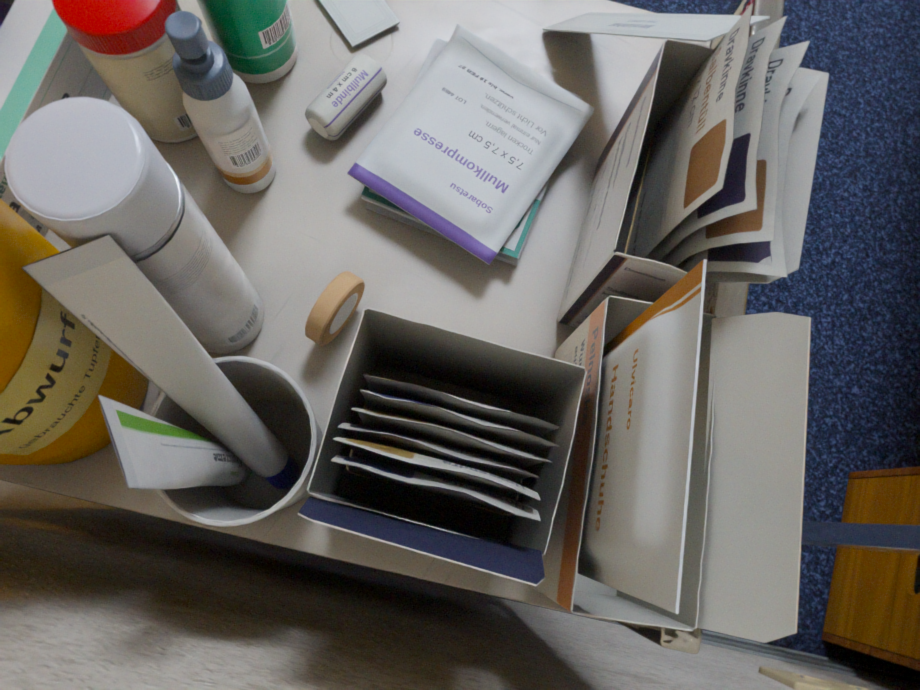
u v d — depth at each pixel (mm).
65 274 250
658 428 247
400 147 441
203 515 327
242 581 601
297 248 452
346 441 285
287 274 448
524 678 473
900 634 910
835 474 1131
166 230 269
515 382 386
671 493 233
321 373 435
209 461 328
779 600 278
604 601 376
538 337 453
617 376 303
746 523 301
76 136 238
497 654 540
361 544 414
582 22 480
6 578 405
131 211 242
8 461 346
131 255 267
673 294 268
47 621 338
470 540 289
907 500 978
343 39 490
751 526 298
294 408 427
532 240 468
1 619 323
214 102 363
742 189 300
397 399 296
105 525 752
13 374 273
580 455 334
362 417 335
